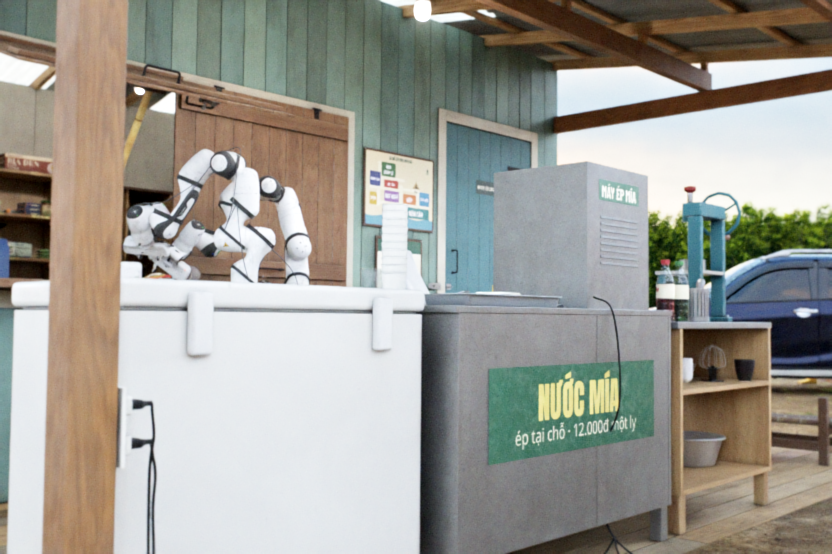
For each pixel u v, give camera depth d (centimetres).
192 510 196.2
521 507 269.2
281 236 494.3
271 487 211.7
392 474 240.6
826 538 337.8
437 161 592.3
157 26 445.3
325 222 517.4
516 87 656.7
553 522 280.7
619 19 558.9
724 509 388.4
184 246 415.8
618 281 325.8
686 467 395.0
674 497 343.0
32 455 209.1
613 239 324.0
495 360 262.0
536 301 284.2
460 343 250.7
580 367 293.2
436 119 592.7
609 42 515.1
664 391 333.5
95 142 163.8
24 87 742.9
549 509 279.4
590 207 313.7
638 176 338.0
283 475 214.3
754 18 499.6
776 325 992.4
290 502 215.6
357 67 542.6
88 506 161.1
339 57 532.2
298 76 509.3
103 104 165.1
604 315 305.1
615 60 652.7
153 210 390.3
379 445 237.4
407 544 244.0
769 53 575.9
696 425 423.8
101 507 162.8
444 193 594.9
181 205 386.0
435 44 593.9
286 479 214.9
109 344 164.8
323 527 222.8
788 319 989.9
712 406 418.8
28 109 744.8
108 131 165.7
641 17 552.2
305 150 508.1
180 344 195.1
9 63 723.2
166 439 192.1
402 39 571.4
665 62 562.4
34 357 210.5
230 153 382.3
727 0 494.5
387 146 558.9
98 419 162.8
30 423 210.5
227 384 203.6
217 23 471.1
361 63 545.1
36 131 749.2
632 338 318.0
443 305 253.2
